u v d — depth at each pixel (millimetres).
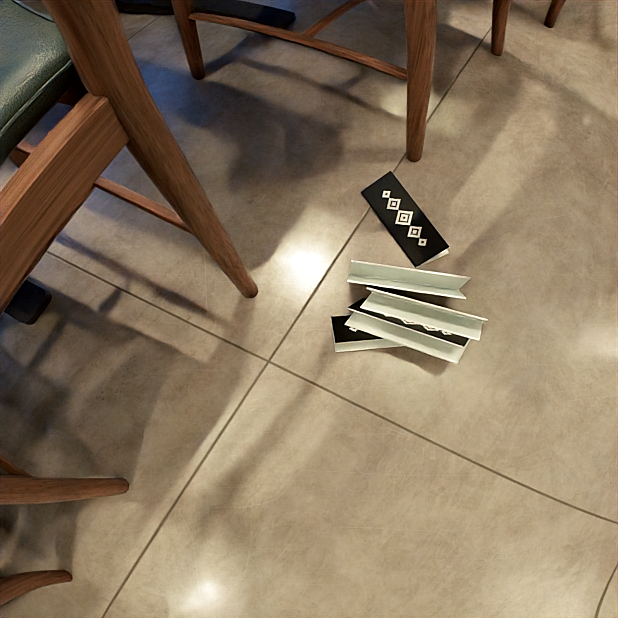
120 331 675
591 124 762
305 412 639
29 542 591
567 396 637
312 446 627
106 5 213
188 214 450
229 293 687
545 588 560
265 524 601
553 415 630
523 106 769
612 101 784
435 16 455
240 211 723
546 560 575
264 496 611
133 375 658
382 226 711
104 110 299
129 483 618
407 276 662
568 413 630
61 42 263
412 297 680
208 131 764
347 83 785
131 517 606
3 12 270
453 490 608
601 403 632
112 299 689
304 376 652
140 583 580
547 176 730
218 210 724
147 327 676
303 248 704
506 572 574
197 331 673
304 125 763
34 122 279
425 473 614
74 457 628
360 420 634
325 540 595
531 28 843
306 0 858
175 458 626
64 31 219
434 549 588
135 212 726
